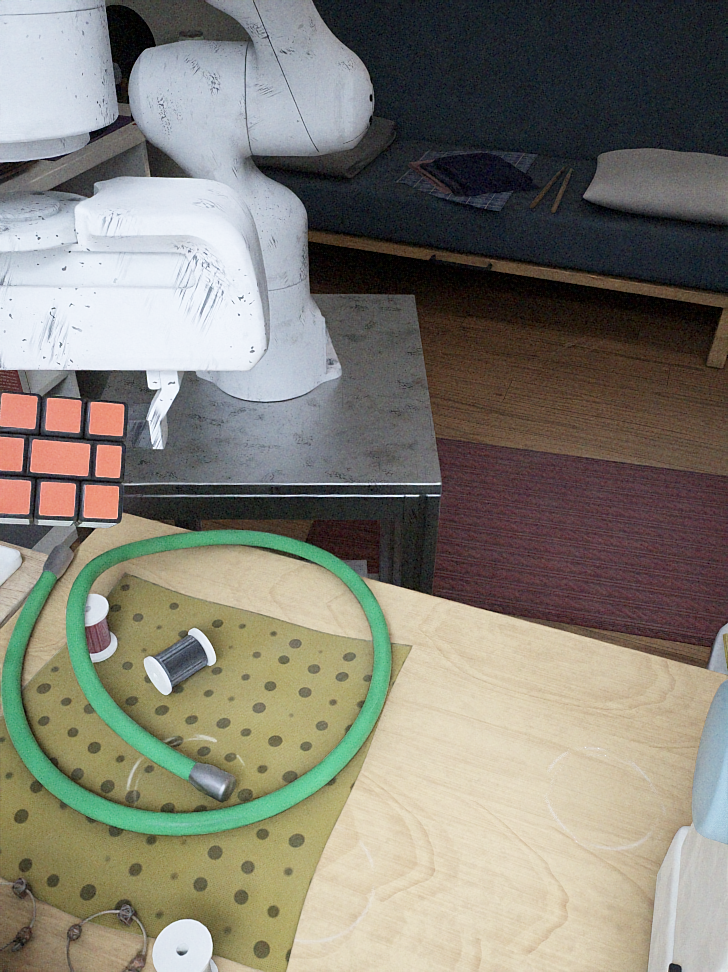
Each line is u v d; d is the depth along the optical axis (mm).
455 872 559
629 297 2951
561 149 2885
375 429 1010
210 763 620
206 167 896
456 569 1857
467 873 559
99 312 361
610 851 572
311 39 830
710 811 331
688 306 2902
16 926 528
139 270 354
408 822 586
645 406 2401
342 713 656
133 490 928
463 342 2681
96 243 342
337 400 1059
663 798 604
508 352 2634
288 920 532
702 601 1790
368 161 2811
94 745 631
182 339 369
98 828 579
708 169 2445
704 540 1943
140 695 667
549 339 2704
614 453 2220
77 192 1957
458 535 1945
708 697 674
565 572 1854
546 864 564
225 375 1061
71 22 297
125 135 1767
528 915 538
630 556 1898
